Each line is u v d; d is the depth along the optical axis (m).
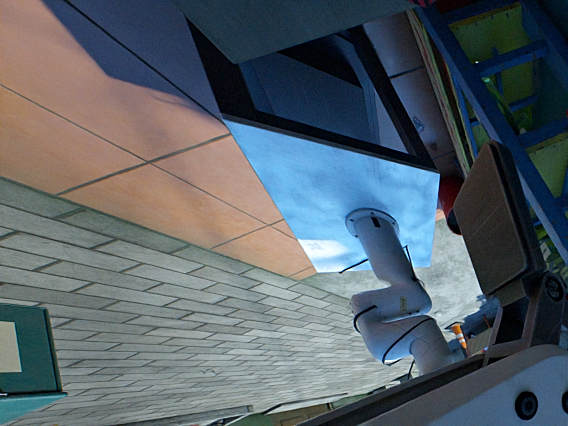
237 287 1.132
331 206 0.461
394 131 0.866
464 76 0.388
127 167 0.641
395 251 0.511
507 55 0.410
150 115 0.584
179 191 0.733
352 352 2.477
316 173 0.399
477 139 0.620
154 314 1.053
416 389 0.065
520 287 0.062
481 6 0.425
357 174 0.431
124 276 0.866
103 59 0.495
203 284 1.037
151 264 0.873
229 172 0.749
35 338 0.574
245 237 0.947
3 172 0.557
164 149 0.643
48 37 0.452
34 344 0.569
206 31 0.207
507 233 0.056
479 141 0.627
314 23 0.229
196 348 1.359
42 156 0.563
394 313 0.472
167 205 0.748
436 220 1.365
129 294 0.929
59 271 0.766
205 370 1.576
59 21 0.444
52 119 0.528
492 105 0.379
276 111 0.546
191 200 0.766
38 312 0.595
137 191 0.690
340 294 1.544
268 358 1.812
